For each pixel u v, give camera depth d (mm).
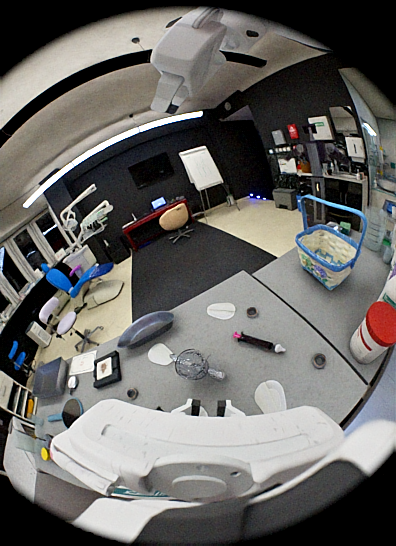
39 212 2615
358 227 1174
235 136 3113
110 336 1794
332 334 228
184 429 77
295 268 427
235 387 240
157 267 2780
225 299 433
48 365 416
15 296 2083
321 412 56
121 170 3113
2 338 1279
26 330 1874
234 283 468
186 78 57
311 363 202
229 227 2980
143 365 356
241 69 760
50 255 3166
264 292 392
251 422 77
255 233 2411
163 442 63
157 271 2659
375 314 122
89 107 1017
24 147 827
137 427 74
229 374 267
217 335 353
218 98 1937
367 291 226
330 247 342
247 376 248
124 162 3028
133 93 1147
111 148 2634
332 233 314
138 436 65
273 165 2533
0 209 1504
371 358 113
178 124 2730
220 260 2185
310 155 1009
